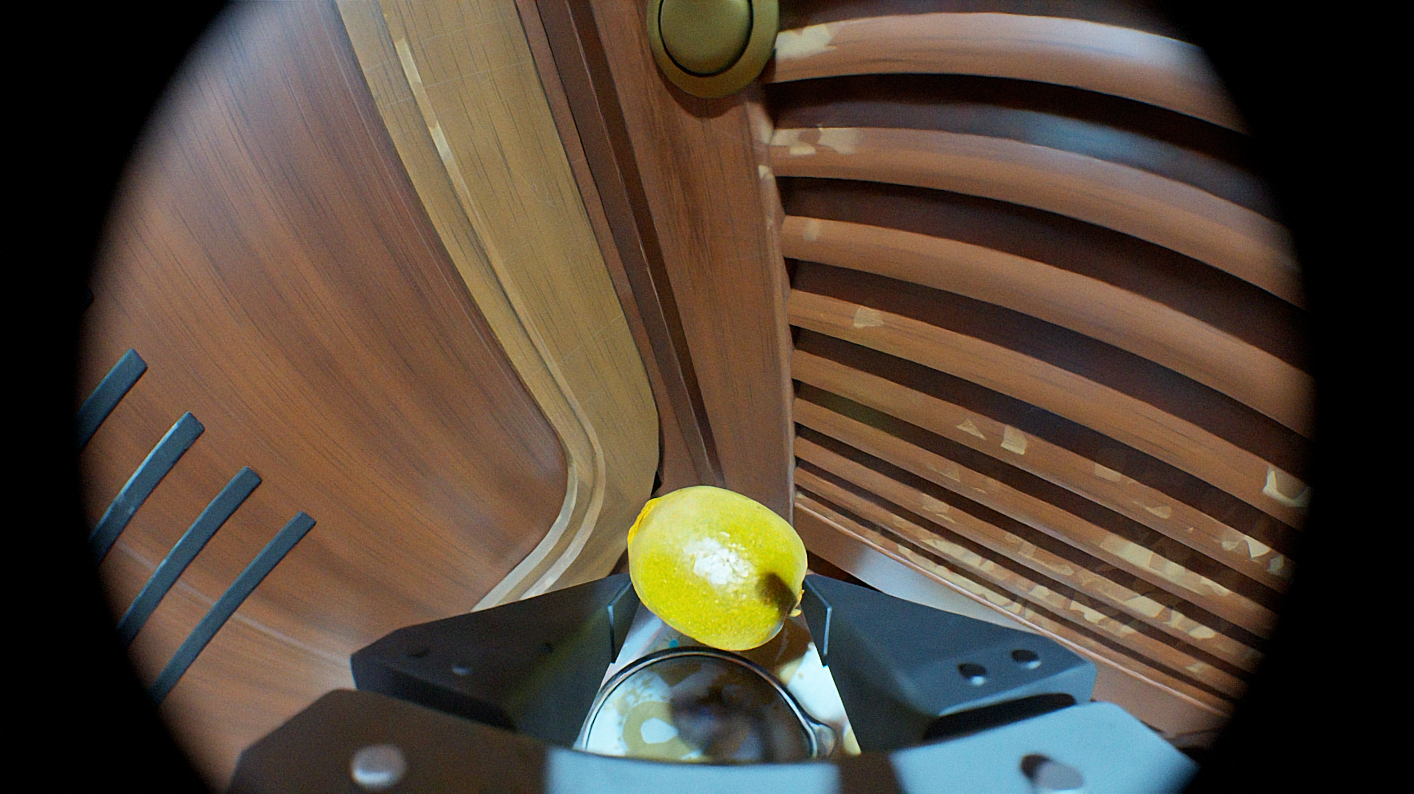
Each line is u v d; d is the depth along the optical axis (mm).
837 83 60
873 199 72
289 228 74
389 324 113
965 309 72
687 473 297
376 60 65
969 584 124
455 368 141
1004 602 114
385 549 135
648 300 183
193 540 64
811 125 66
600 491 212
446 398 142
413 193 101
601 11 66
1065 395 60
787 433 144
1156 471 51
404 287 113
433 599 162
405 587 148
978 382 75
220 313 64
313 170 72
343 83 66
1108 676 82
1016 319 65
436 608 165
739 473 198
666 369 219
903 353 87
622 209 148
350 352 105
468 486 163
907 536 133
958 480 98
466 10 71
